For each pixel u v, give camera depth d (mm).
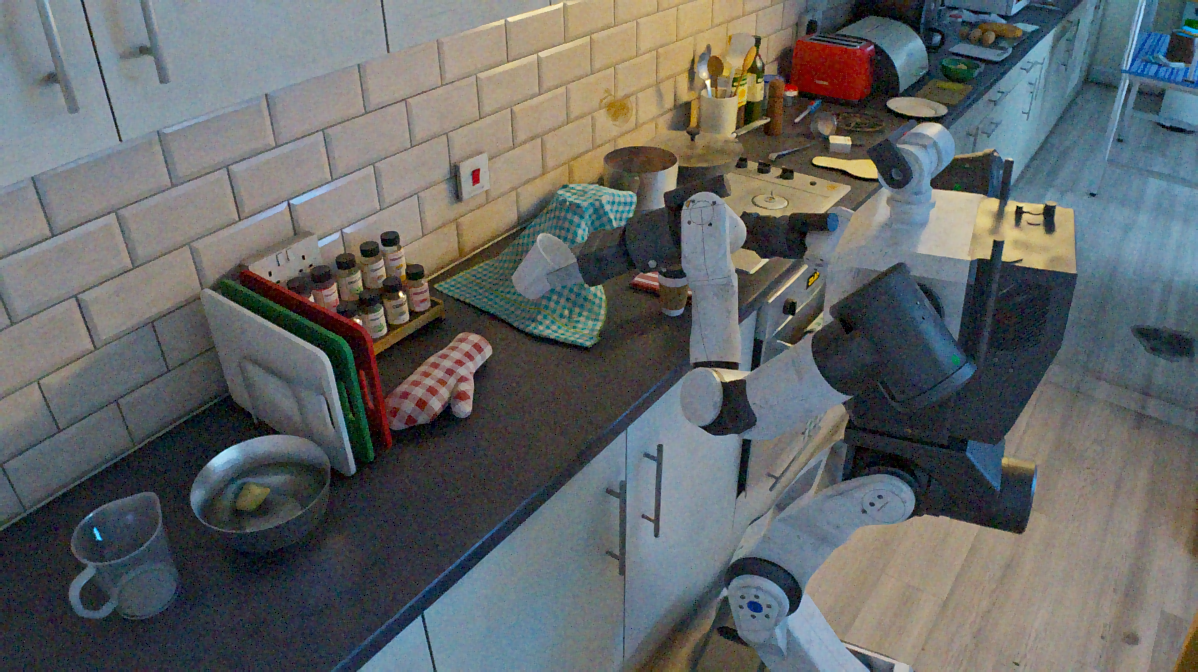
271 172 1404
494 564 1264
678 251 1197
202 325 1390
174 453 1344
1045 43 3937
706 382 1091
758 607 1446
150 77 861
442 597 1178
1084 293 3443
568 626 1554
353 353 1247
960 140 2945
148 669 994
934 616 2103
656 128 2369
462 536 1184
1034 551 2268
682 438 1699
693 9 2317
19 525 1203
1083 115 5420
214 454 1341
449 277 1816
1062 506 2408
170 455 1340
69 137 811
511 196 1949
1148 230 3945
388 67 1533
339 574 1128
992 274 926
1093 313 3307
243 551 1163
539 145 1970
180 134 1246
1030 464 1185
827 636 1585
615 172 1942
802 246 1598
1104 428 2700
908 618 2103
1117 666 1934
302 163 1450
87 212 1166
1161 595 2105
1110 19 5825
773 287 1785
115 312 1251
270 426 1391
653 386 1472
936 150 1024
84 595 1092
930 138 1022
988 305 946
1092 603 2103
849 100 2724
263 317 1301
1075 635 2022
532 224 1766
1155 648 1967
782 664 1573
